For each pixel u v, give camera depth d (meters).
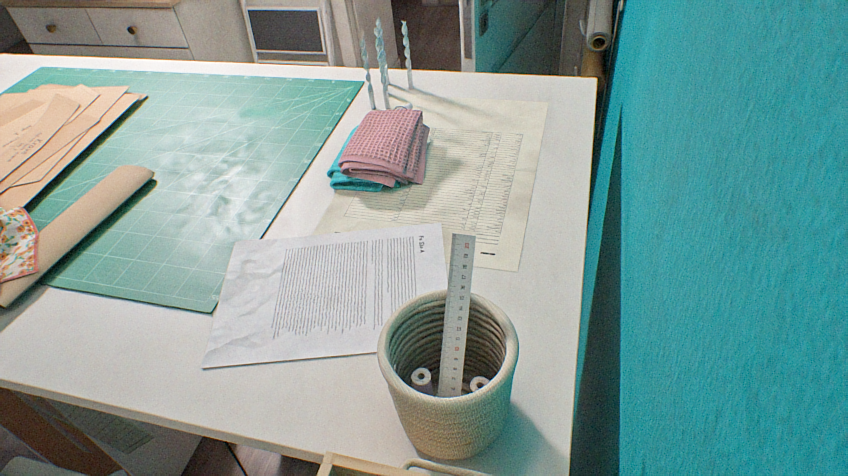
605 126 1.430
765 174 0.240
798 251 0.198
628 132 0.838
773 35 0.251
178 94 1.121
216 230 0.799
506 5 1.528
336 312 0.670
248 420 0.575
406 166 0.829
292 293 0.699
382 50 1.026
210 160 0.933
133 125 1.045
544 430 0.539
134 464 1.345
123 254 0.779
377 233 0.766
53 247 0.774
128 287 0.730
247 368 0.623
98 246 0.797
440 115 0.975
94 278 0.748
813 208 0.190
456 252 0.500
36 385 0.632
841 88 0.180
